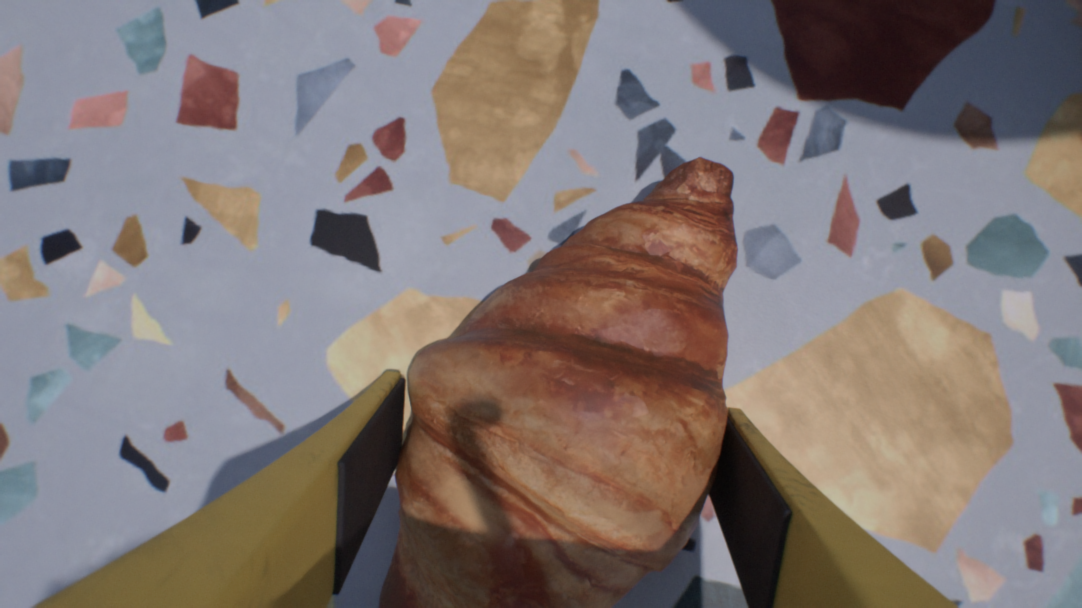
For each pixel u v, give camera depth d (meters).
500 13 0.183
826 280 0.172
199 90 0.181
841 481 0.165
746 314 0.171
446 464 0.137
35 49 0.183
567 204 0.175
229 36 0.183
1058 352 0.169
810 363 0.169
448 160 0.177
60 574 0.163
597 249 0.148
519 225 0.175
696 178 0.152
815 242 0.173
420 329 0.171
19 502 0.166
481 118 0.179
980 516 0.164
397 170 0.177
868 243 0.173
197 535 0.084
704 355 0.141
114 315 0.172
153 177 0.177
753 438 0.135
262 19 0.183
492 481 0.132
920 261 0.173
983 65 0.180
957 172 0.176
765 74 0.180
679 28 0.182
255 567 0.081
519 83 0.180
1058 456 0.165
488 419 0.130
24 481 0.166
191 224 0.175
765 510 0.117
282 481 0.099
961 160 0.176
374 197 0.176
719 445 0.137
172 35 0.183
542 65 0.181
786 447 0.166
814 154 0.177
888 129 0.178
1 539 0.165
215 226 0.175
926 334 0.170
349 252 0.174
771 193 0.175
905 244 0.173
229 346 0.171
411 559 0.141
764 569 0.115
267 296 0.173
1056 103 0.178
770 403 0.168
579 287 0.141
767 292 0.172
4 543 0.164
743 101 0.179
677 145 0.177
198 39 0.183
